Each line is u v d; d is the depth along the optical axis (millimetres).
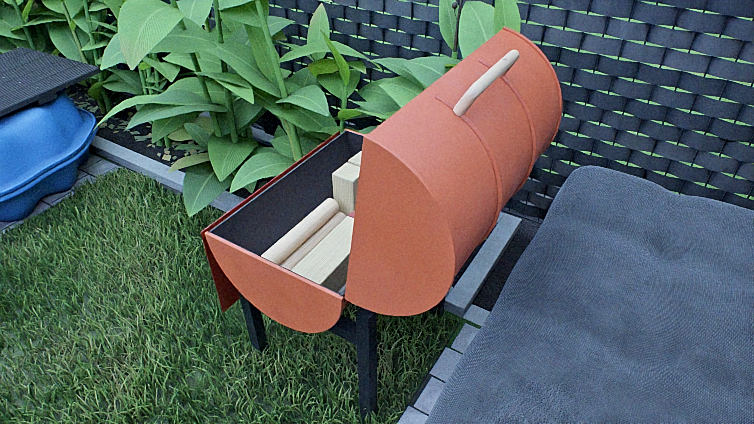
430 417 797
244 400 1228
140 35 1231
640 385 808
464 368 841
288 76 1962
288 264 1044
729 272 1002
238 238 1078
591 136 1447
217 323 1369
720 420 745
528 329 889
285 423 1181
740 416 751
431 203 645
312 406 1189
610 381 815
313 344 1345
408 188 653
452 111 742
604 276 983
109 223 1707
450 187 673
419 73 1274
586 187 1210
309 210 1228
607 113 1397
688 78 1243
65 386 1228
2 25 2233
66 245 1604
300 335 1346
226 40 1524
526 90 880
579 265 1008
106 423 1154
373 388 1120
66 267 1532
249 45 1585
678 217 1143
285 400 1228
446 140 702
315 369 1296
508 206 1739
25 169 1702
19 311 1448
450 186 673
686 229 1102
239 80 1452
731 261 1023
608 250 1040
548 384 799
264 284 988
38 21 2204
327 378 1240
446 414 775
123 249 1643
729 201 1342
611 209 1144
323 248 1030
